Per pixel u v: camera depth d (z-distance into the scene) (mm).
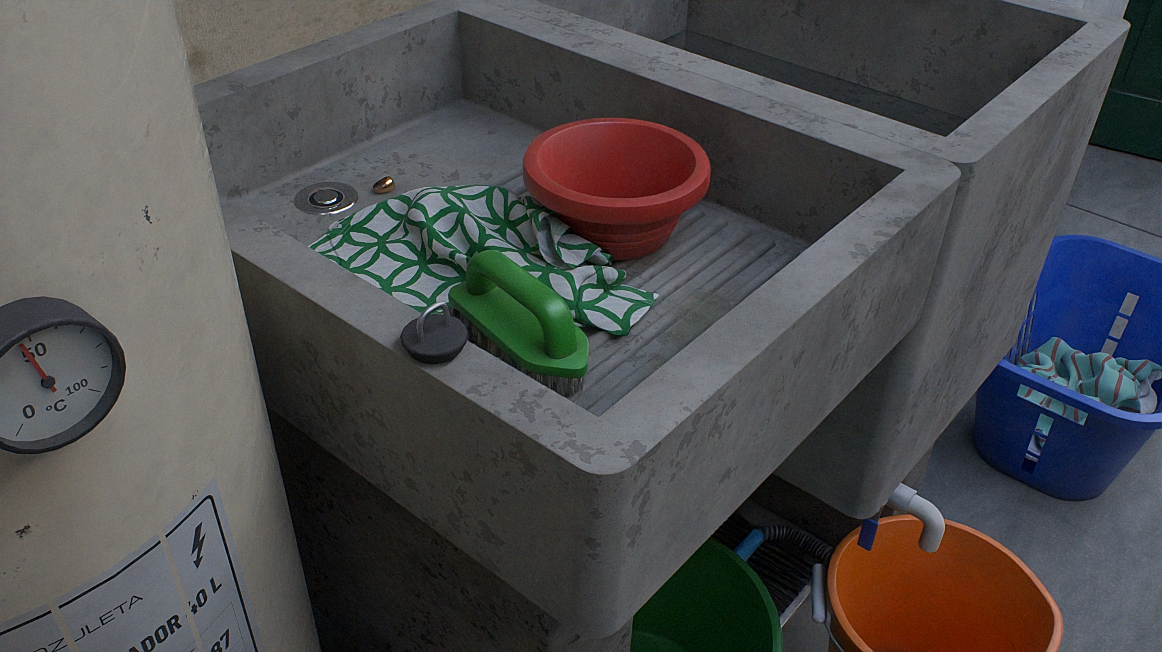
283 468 930
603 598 637
